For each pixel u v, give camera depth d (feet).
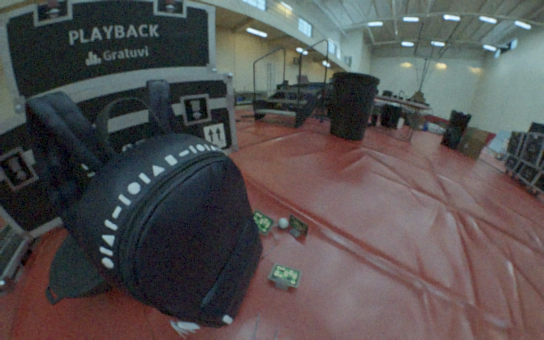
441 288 0.789
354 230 1.605
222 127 2.086
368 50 46.854
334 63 37.242
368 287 0.997
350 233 1.570
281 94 8.768
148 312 0.671
